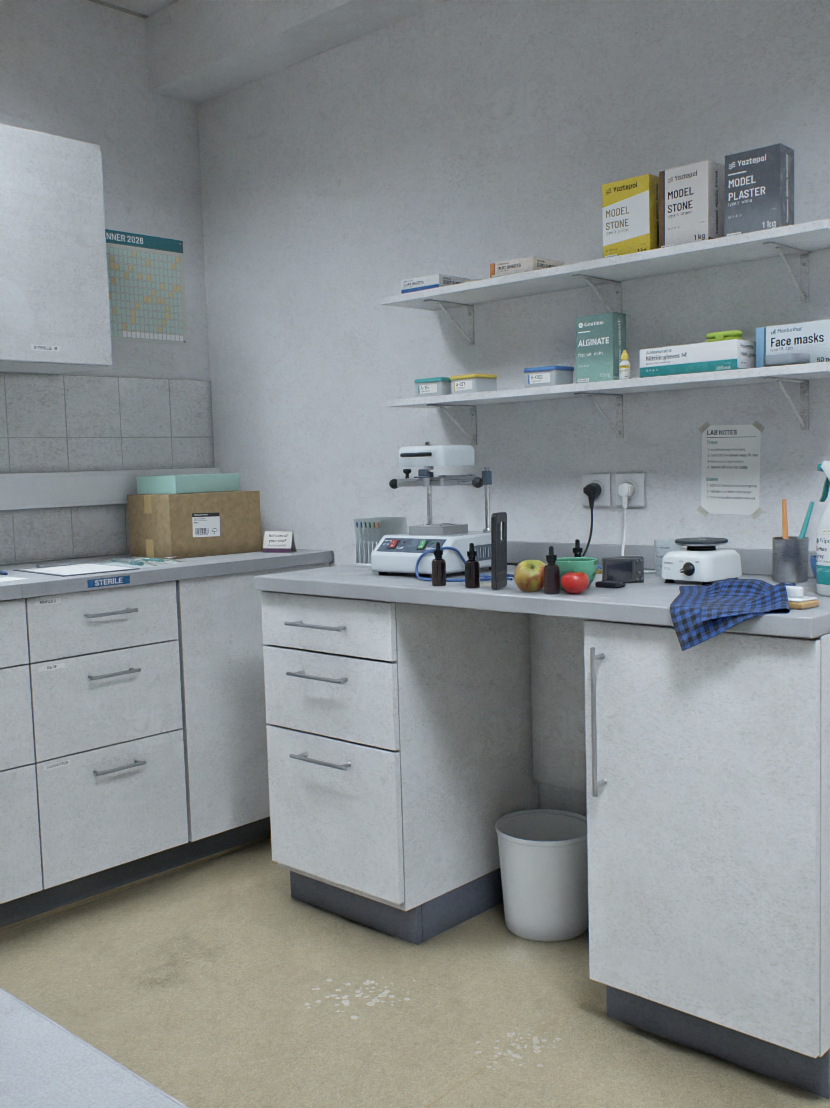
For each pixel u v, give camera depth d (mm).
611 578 2451
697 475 2646
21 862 2814
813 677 1893
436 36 3083
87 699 2936
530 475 2987
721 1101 2007
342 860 2771
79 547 3559
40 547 3459
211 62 3456
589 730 2222
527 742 2995
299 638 2814
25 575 2994
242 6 3333
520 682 2962
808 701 1902
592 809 2233
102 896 3066
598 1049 2197
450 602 2423
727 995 2057
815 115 2383
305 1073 2142
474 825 2840
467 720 2803
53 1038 529
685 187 2436
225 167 3763
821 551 2128
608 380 2643
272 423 3706
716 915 2059
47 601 2840
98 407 3591
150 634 3073
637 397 2741
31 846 2832
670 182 2462
